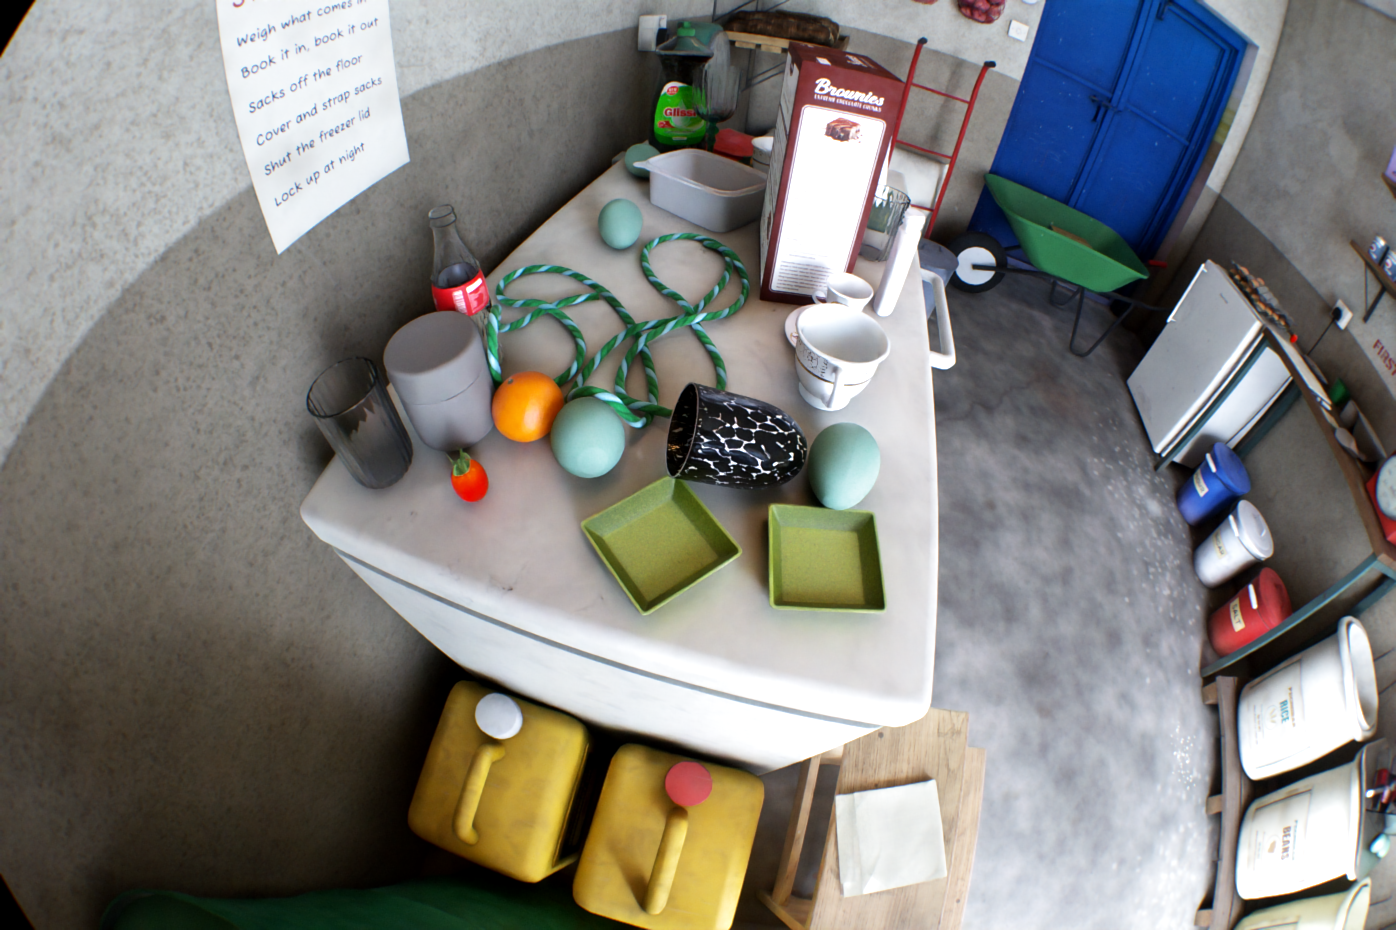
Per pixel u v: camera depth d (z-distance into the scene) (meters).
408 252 0.522
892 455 0.462
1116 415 1.934
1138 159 1.877
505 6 0.467
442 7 0.371
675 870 0.537
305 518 0.360
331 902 0.276
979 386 1.895
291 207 0.323
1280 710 0.767
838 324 0.477
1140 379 1.928
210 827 0.258
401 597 0.443
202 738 0.282
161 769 0.213
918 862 0.513
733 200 0.645
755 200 0.680
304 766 0.449
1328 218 0.853
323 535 0.371
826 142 0.429
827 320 0.474
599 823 0.611
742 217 0.686
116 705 0.175
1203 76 1.301
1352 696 0.492
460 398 0.366
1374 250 0.548
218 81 0.176
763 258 0.586
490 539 0.369
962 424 1.747
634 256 0.625
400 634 0.684
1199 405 1.506
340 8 0.249
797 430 0.392
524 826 0.584
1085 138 1.936
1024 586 1.361
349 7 0.258
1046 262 1.904
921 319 0.609
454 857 0.797
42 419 0.113
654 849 0.591
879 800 0.568
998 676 1.185
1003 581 1.367
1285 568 1.134
